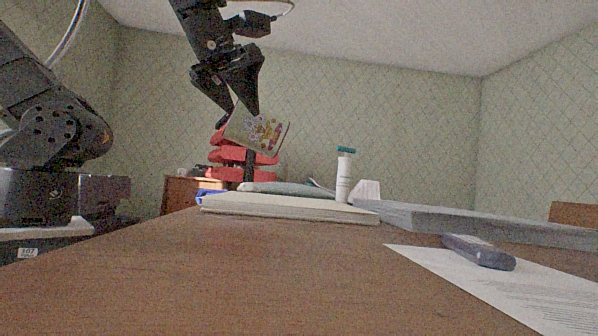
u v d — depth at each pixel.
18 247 1.706
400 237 0.513
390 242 0.450
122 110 3.117
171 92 3.180
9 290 0.178
